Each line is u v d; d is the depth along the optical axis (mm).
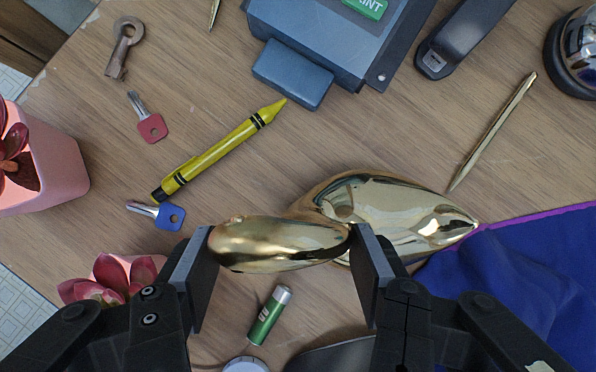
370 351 244
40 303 978
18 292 978
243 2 274
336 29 232
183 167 263
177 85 271
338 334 263
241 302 263
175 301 85
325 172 271
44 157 213
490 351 74
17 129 191
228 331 261
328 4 228
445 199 212
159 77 271
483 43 281
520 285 224
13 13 253
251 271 102
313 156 271
